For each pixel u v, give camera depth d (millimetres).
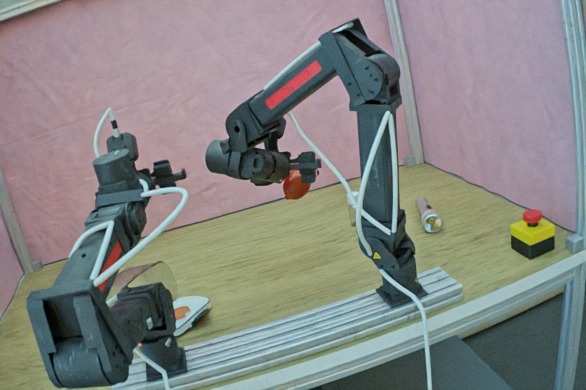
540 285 914
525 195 1145
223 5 1408
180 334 966
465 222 1168
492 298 876
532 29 940
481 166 1317
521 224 970
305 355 823
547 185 1045
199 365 805
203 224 1531
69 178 1423
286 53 1485
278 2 1440
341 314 875
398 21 1502
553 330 1889
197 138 1486
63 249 1474
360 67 728
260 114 867
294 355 818
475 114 1274
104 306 527
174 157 1486
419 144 1623
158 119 1447
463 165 1405
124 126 1431
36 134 1367
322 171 1606
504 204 1209
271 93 841
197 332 963
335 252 1174
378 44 1540
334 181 1627
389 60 762
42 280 1357
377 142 729
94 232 651
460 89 1300
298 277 1097
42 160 1391
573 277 936
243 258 1246
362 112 772
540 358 1758
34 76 1323
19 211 1406
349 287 1012
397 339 845
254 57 1469
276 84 830
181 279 1202
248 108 871
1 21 1245
